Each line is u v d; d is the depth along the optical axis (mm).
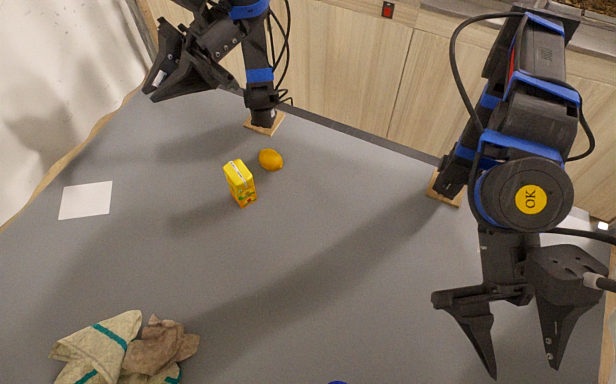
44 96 849
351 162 966
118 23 954
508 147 359
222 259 837
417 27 1341
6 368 726
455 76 408
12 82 783
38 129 877
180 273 821
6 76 768
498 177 326
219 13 520
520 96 381
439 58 1399
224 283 811
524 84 396
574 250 335
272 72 874
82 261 831
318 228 876
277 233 869
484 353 393
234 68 1915
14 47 753
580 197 1638
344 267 831
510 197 325
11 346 745
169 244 853
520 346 754
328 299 797
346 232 872
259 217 888
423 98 1574
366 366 734
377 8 1347
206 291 802
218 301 792
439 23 1296
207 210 896
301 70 1736
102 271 821
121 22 965
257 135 1005
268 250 849
